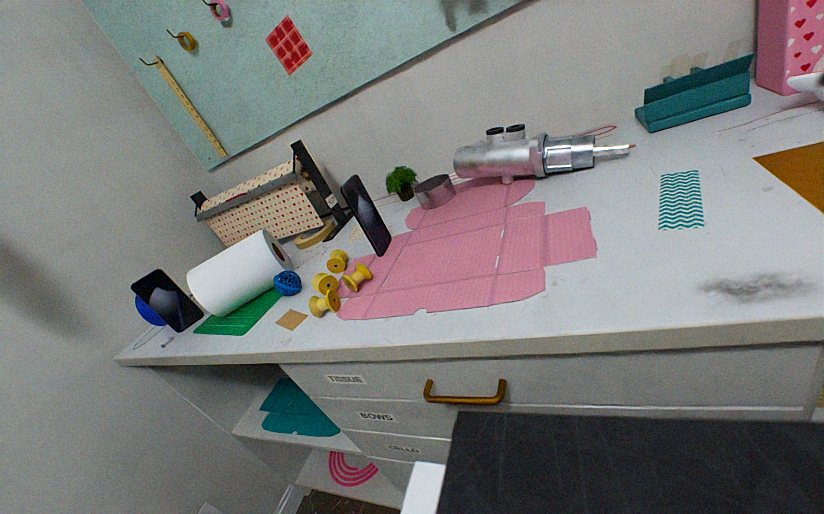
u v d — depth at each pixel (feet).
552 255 1.449
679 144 1.759
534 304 1.266
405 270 1.906
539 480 0.774
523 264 1.485
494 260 1.608
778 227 1.062
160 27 2.957
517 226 1.774
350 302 1.875
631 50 2.144
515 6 2.190
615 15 2.063
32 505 2.323
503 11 2.226
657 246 1.233
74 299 2.751
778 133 1.463
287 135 3.332
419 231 2.270
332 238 2.954
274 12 2.600
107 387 2.840
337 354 1.620
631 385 1.211
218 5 2.691
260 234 2.414
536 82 2.421
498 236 1.774
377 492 3.616
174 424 3.235
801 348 0.917
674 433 0.732
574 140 1.913
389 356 1.492
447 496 0.831
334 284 2.043
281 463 4.044
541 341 1.150
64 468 2.511
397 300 1.685
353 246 2.591
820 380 1.025
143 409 3.038
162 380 3.152
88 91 3.063
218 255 2.394
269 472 4.007
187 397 3.280
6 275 2.425
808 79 1.383
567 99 2.426
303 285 2.383
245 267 2.329
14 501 2.251
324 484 3.968
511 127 2.140
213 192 4.010
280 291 2.314
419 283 1.728
